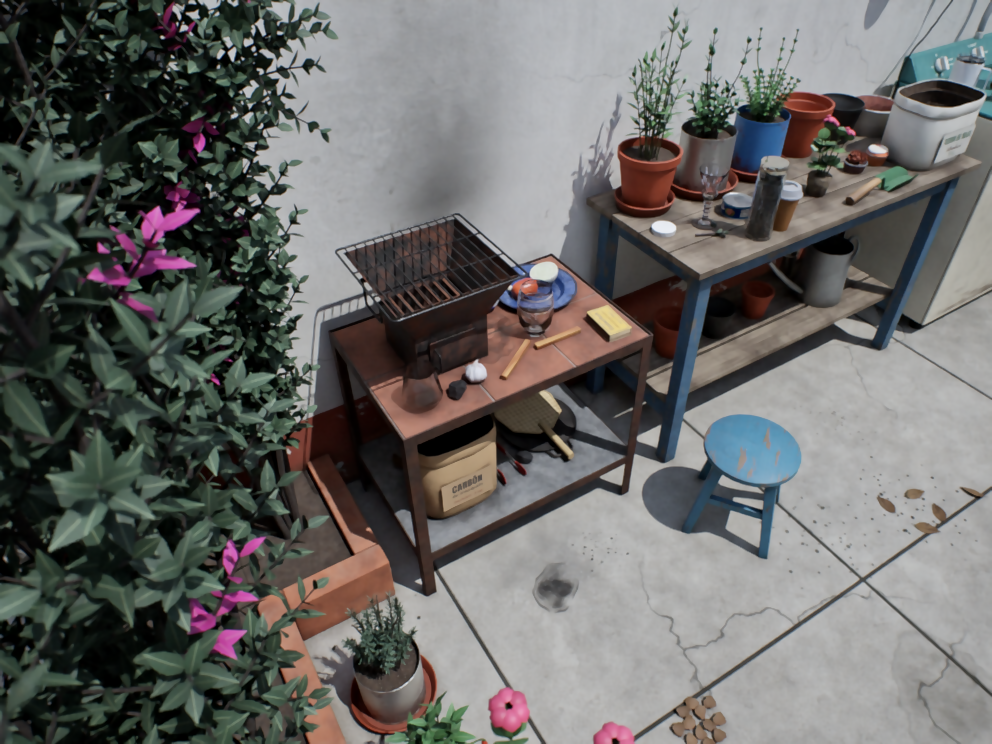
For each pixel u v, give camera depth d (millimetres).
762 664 1800
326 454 2156
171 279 1238
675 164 1903
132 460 541
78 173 402
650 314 2615
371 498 2229
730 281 2765
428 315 1545
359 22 1498
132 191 1145
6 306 481
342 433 2148
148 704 752
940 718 1686
